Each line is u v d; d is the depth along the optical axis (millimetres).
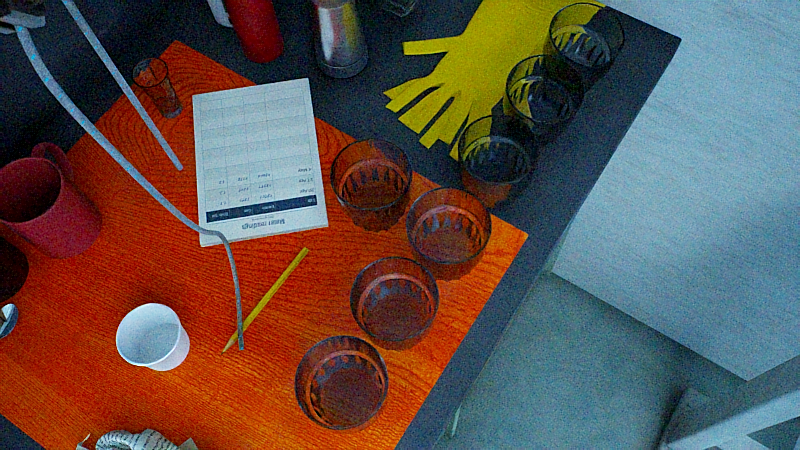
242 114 877
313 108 889
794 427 1575
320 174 839
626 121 867
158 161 862
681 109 1025
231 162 849
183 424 730
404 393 737
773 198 1068
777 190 1049
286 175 840
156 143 873
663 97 1025
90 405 741
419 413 728
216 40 938
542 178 838
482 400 1619
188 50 931
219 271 800
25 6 305
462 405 1615
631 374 1634
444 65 904
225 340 766
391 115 881
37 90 849
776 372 1106
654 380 1627
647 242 1376
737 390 1249
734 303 1377
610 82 892
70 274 804
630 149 1168
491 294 780
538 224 813
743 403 1176
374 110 885
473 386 1632
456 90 887
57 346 769
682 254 1339
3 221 724
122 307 785
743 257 1236
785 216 1086
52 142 879
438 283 786
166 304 785
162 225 826
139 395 744
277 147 856
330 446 717
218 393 742
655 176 1189
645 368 1639
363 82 903
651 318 1639
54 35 830
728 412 1227
